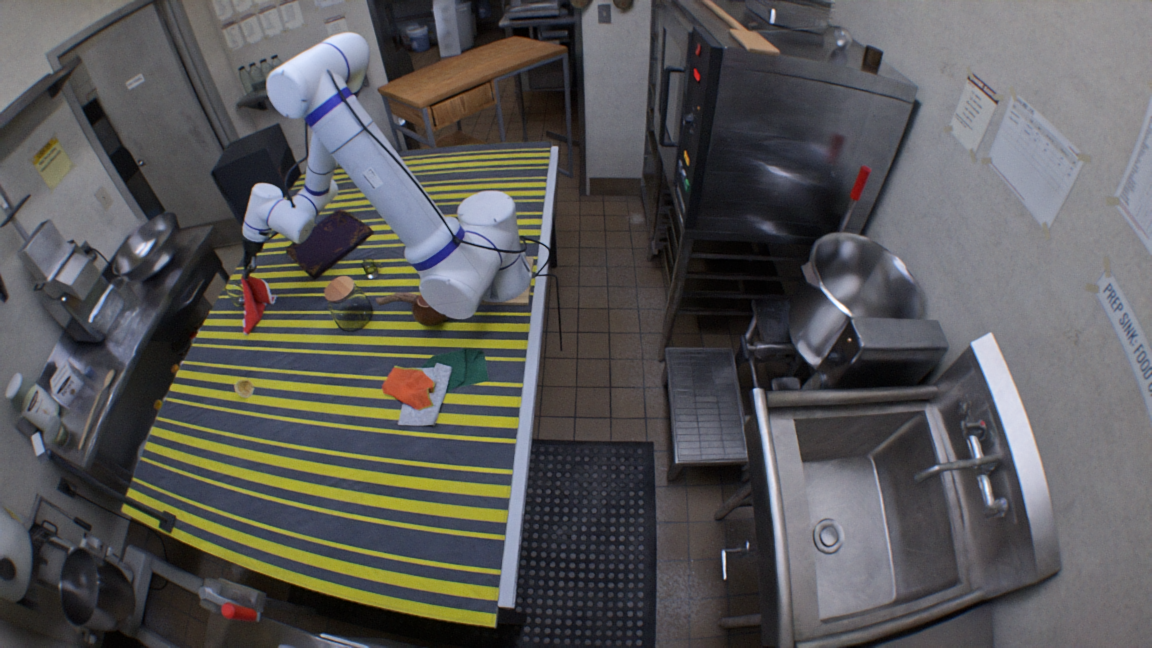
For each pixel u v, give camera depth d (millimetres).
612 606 1440
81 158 1260
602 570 1532
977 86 620
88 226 1378
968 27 572
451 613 827
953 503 728
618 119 2481
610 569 1530
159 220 1602
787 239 1389
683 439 1602
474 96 2150
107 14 1121
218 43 2015
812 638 617
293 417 1164
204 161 2441
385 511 983
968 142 716
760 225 1361
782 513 781
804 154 1120
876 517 1021
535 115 3817
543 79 3559
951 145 790
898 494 968
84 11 970
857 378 974
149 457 1095
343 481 1037
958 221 816
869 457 1142
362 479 1038
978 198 720
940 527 748
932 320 890
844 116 988
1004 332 659
